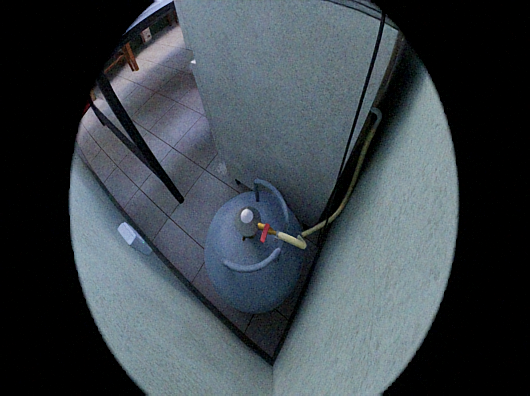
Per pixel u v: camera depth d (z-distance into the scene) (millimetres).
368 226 268
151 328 251
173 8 521
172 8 518
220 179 1076
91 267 233
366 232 265
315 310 374
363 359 126
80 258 216
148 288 377
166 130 1287
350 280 245
